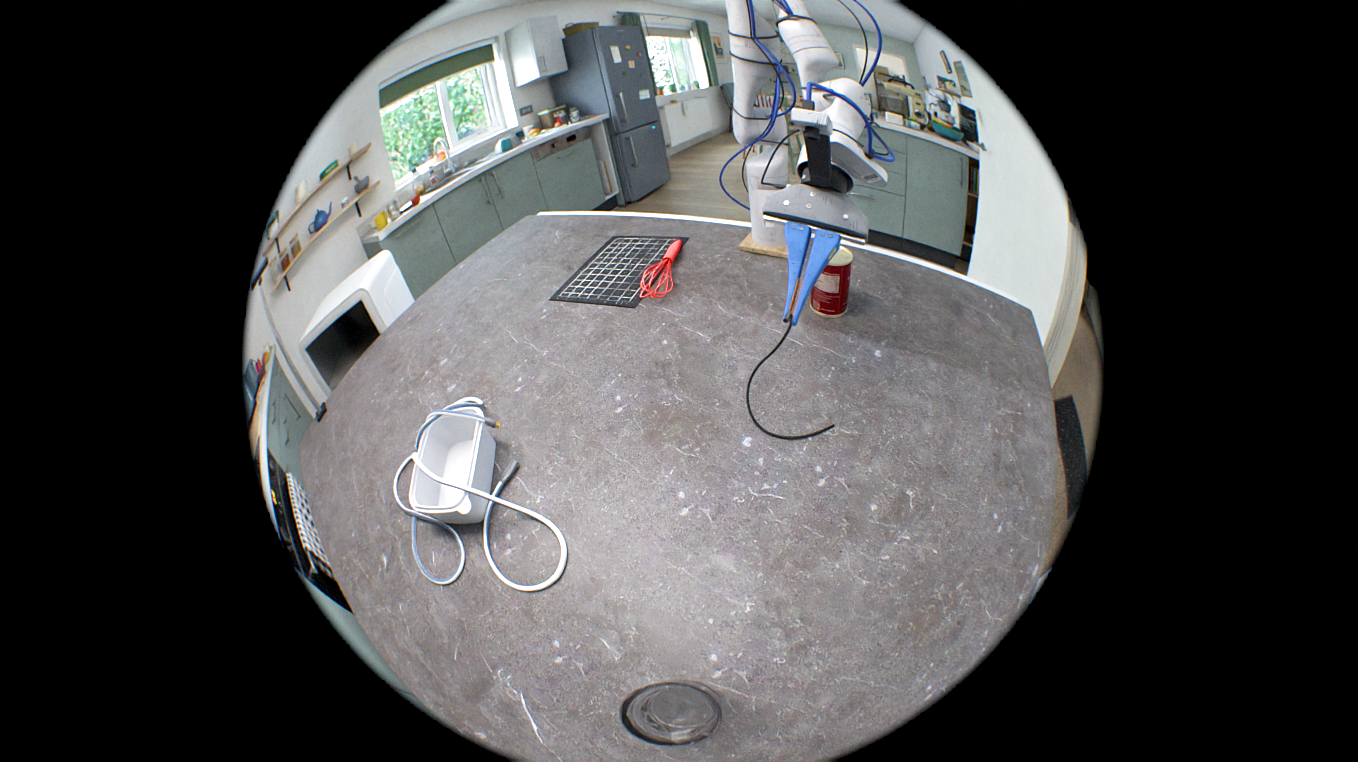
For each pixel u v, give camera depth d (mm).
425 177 1946
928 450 428
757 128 629
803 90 408
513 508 449
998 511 318
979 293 639
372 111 1186
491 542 436
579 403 599
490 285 962
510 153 1954
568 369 660
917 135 1386
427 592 368
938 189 1556
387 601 339
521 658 307
